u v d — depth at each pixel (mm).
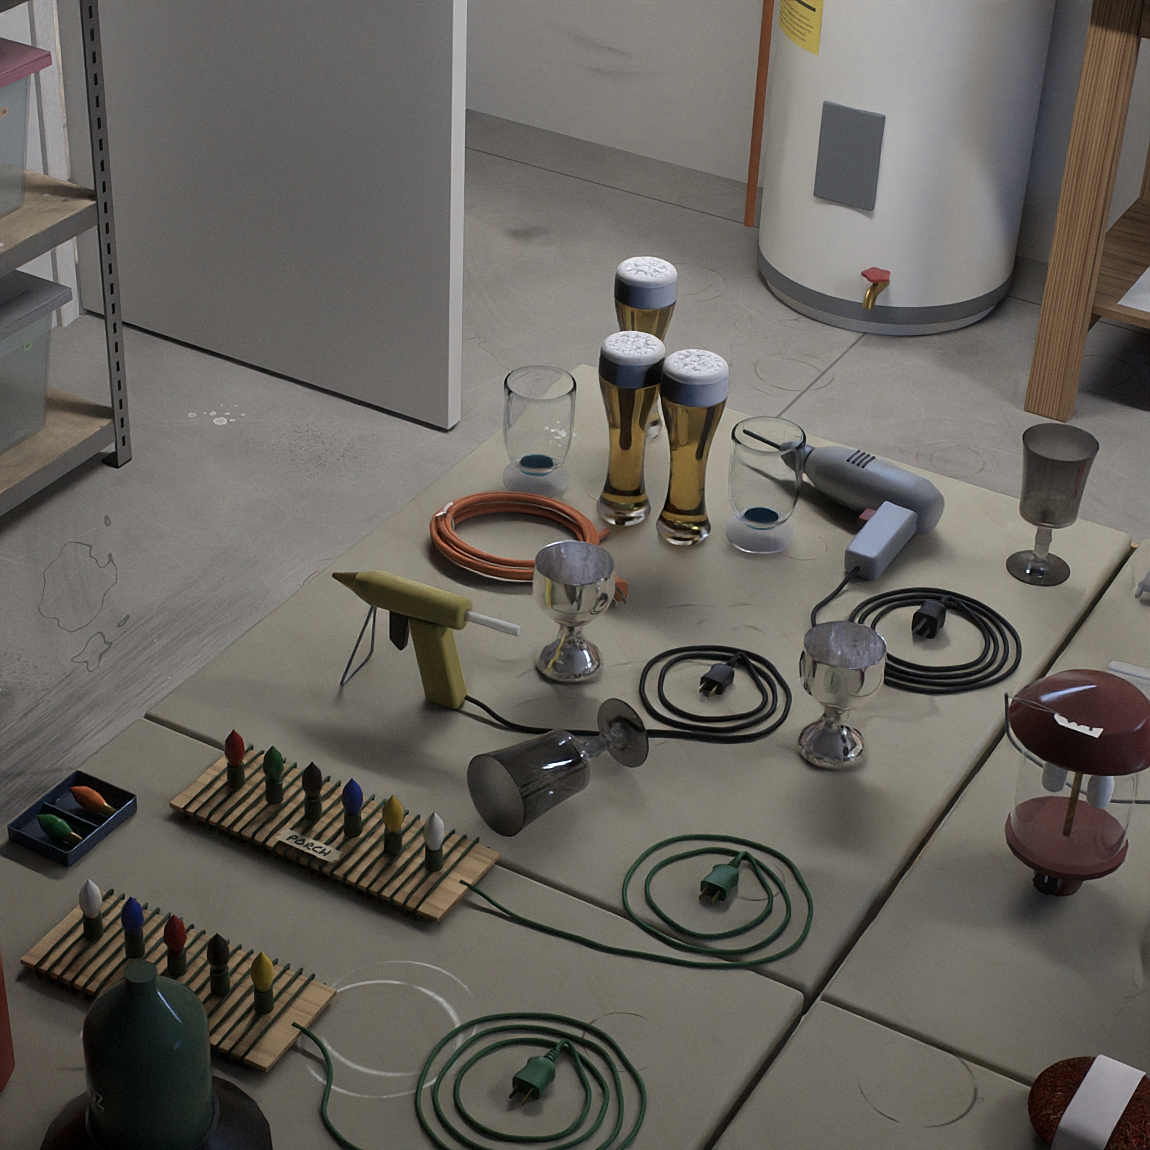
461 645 2519
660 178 5371
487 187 5292
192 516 4089
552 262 4984
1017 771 2374
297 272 4358
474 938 2135
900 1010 2079
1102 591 2704
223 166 4328
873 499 2723
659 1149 1931
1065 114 4895
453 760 2352
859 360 4670
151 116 4360
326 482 4201
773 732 2412
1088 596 2653
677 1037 2040
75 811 2259
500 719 2400
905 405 4524
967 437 4429
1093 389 4608
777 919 2173
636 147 5475
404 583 2376
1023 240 5080
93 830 2232
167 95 4316
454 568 2644
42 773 3479
